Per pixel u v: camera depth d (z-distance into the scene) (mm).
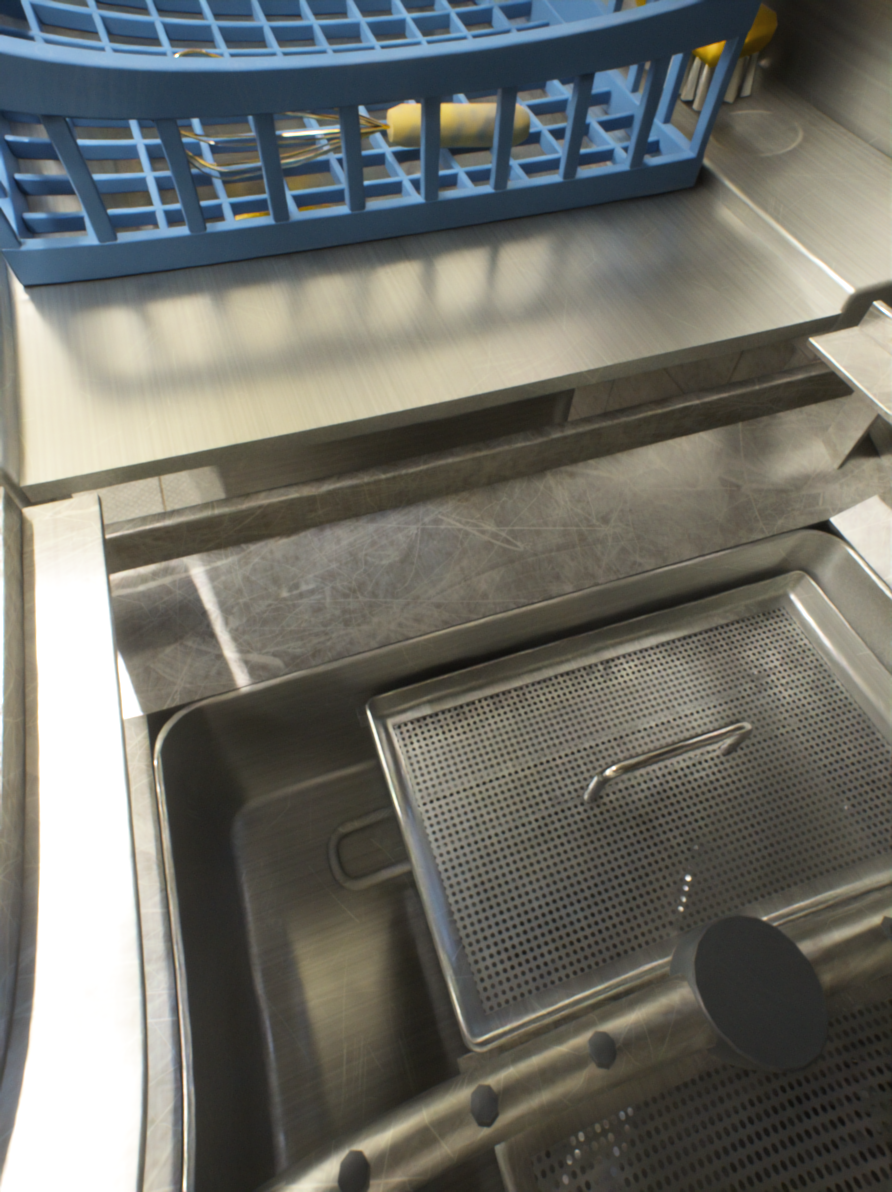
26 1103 217
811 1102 354
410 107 504
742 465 486
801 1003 282
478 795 428
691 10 458
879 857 417
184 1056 300
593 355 429
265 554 418
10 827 249
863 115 554
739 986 284
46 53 377
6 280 445
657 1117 345
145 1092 218
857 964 296
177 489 1528
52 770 270
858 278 456
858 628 481
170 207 476
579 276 477
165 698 389
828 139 556
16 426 373
